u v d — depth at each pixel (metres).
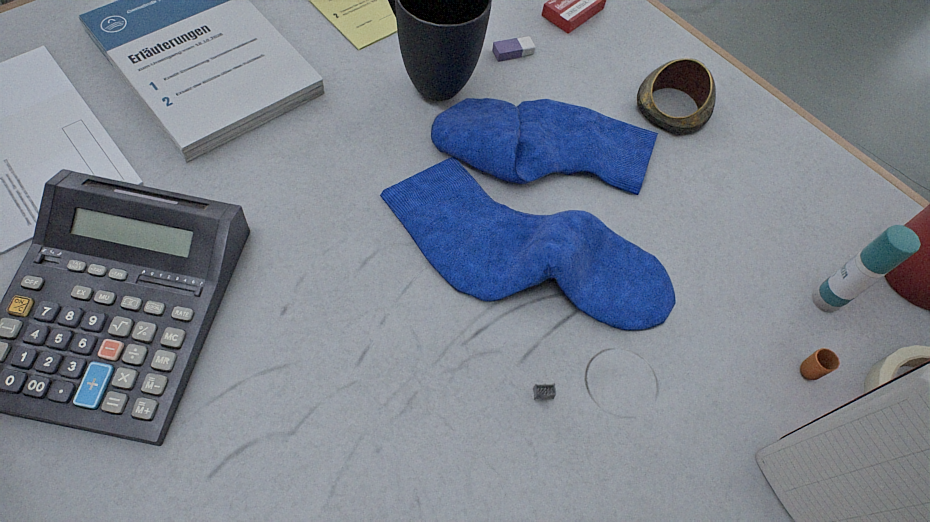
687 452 0.484
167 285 0.497
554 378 0.505
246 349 0.498
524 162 0.592
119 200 0.501
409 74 0.609
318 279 0.533
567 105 0.639
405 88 0.646
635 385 0.507
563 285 0.519
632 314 0.528
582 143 0.607
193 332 0.482
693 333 0.534
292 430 0.470
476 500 0.456
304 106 0.625
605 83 0.670
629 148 0.618
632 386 0.507
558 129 0.622
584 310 0.528
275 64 0.622
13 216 0.538
